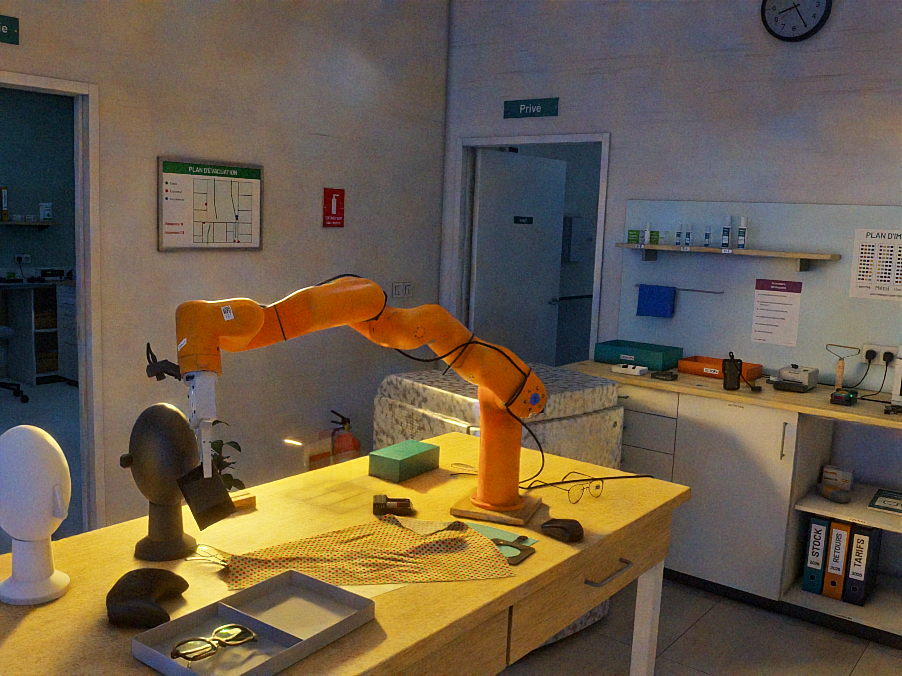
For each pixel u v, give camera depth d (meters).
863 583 3.240
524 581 1.524
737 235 3.886
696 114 3.968
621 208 4.259
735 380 3.445
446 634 1.344
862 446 3.599
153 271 3.532
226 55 3.685
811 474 3.453
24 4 2.977
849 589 3.274
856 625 3.200
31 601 1.342
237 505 1.823
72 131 7.664
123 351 3.466
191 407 1.450
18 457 1.312
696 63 3.945
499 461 1.847
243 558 1.516
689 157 4.009
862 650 3.094
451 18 4.835
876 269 3.517
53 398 6.712
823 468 3.546
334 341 4.423
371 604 1.343
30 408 6.343
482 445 1.868
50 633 1.255
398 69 4.557
